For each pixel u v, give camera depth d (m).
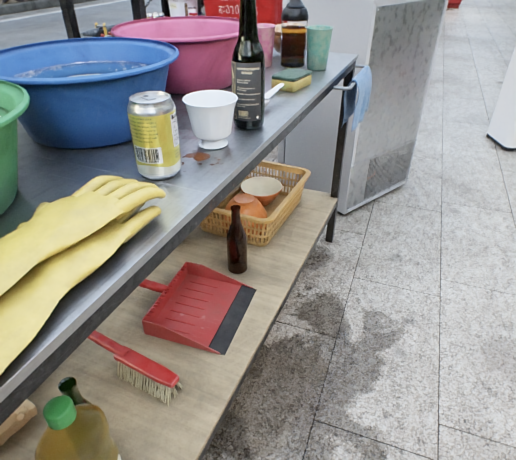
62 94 0.626
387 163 1.930
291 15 1.104
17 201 0.567
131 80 0.658
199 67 0.923
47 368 0.375
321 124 1.775
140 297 1.149
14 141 0.526
